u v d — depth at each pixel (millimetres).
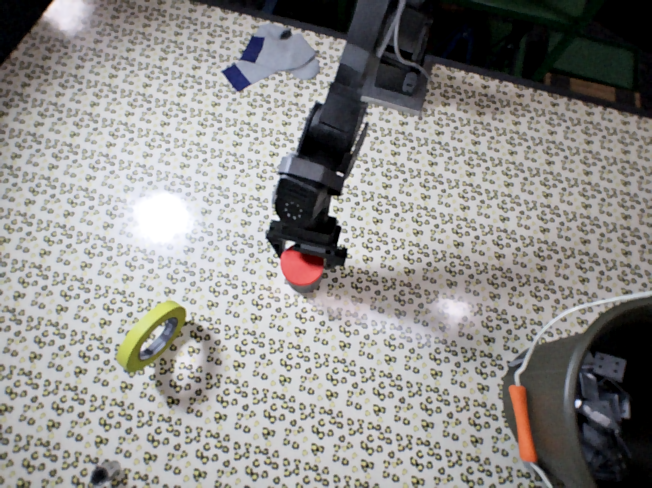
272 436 562
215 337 609
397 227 695
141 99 773
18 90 767
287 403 579
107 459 541
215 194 702
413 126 780
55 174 702
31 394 567
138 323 494
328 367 601
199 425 563
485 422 582
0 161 706
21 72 783
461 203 720
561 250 694
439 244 687
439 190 728
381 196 717
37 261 641
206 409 571
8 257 641
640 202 739
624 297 444
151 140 738
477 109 804
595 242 703
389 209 708
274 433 563
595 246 700
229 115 769
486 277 668
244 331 615
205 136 748
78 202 684
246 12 880
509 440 575
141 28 843
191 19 860
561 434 417
